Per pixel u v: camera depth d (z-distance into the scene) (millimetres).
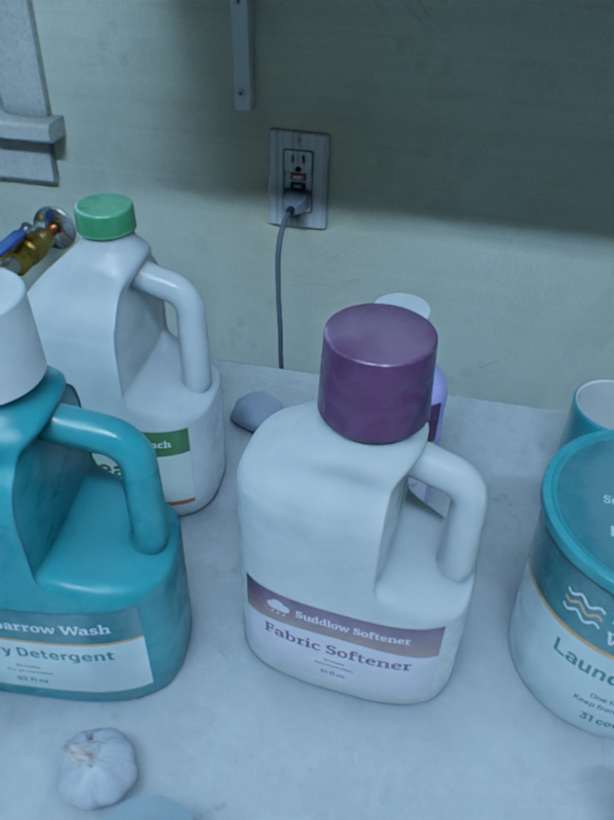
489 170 805
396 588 457
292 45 771
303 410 455
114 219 521
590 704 491
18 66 834
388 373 373
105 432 417
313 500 423
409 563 472
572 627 466
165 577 471
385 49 753
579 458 499
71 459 469
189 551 633
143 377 600
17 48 822
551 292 877
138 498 442
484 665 553
